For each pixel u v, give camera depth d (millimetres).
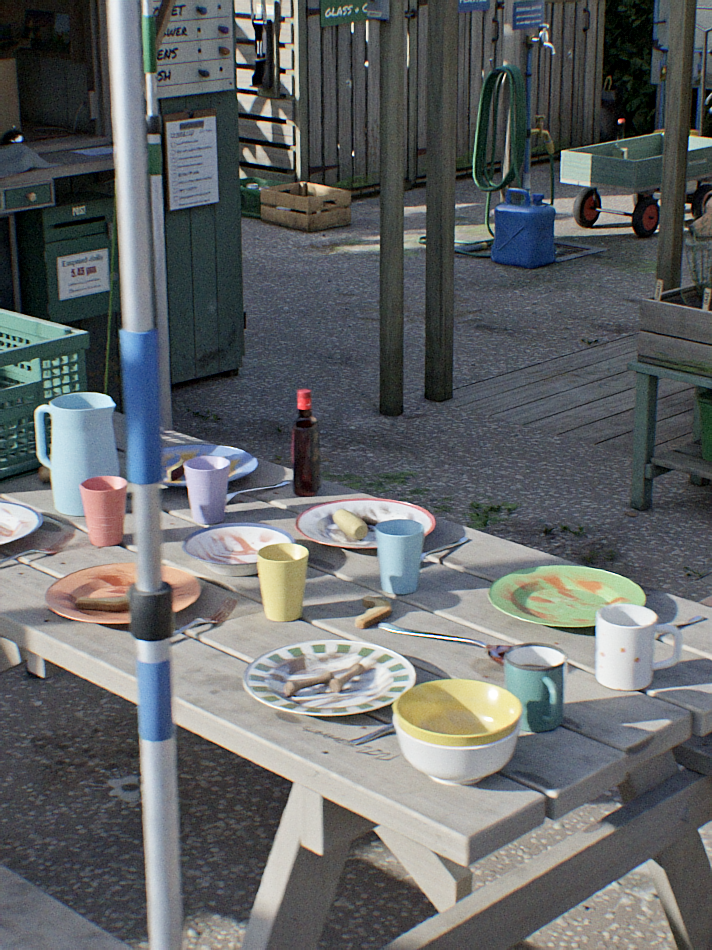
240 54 9267
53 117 5964
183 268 6098
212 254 6175
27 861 3344
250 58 9073
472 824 2007
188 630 2509
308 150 9208
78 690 4019
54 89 5923
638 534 4910
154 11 5736
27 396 3313
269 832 3436
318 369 6477
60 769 3675
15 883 2456
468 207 9364
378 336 6910
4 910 2394
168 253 6037
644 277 7826
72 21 5656
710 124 10771
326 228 8837
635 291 7582
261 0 9032
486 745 2036
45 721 3877
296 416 5944
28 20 5899
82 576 2648
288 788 3595
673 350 4892
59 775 3652
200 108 5991
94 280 5543
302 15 8955
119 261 5771
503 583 2613
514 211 7962
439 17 5684
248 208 9124
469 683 2158
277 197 8878
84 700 3971
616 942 3088
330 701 2285
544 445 5643
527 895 2527
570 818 3480
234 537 2791
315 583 2665
